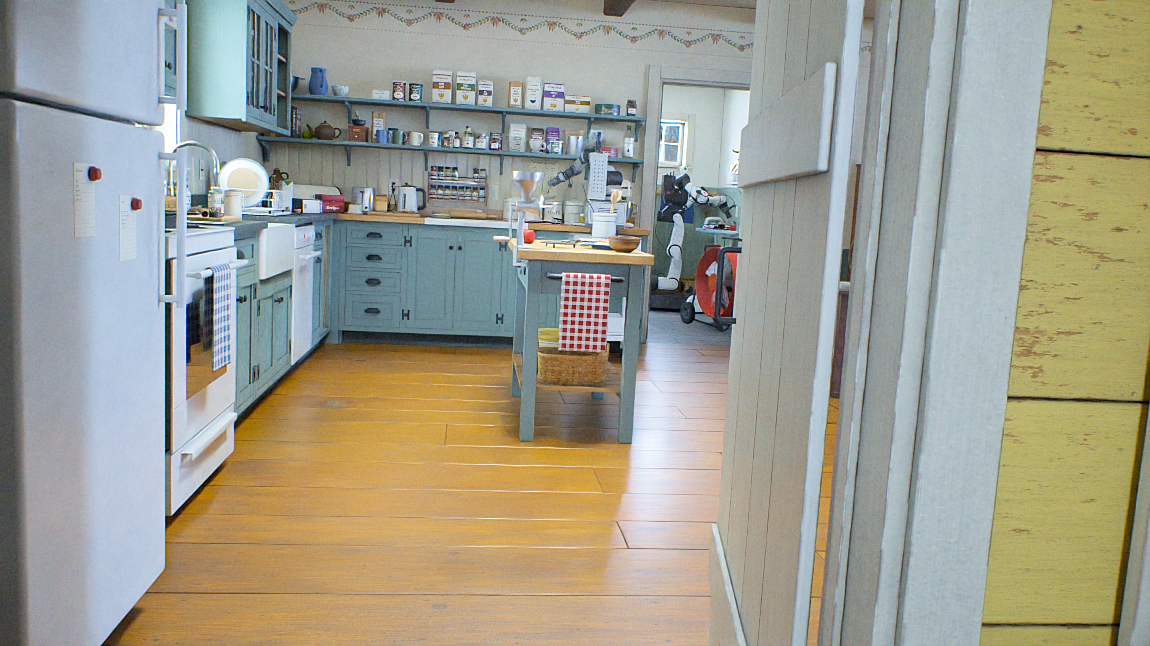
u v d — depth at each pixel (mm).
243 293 4017
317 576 2621
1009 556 1025
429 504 3284
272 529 2960
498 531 3055
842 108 1112
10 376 1583
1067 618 1043
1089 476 1023
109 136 1923
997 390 978
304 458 3762
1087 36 958
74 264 1779
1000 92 937
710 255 8654
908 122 984
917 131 963
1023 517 1021
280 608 2409
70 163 1743
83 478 1862
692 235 11151
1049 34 953
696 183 11077
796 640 1195
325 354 6166
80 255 1804
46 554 1709
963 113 935
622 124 7219
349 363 5893
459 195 7099
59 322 1724
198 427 3109
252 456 3749
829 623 1108
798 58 1429
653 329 8362
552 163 7194
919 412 985
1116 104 971
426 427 4373
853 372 1069
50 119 1654
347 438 4103
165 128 4904
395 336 6709
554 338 4809
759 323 1681
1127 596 1017
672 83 7294
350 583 2587
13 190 1547
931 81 946
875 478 1028
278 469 3594
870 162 1046
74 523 1827
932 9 942
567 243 4297
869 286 1049
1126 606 1018
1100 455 1021
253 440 3988
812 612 2565
